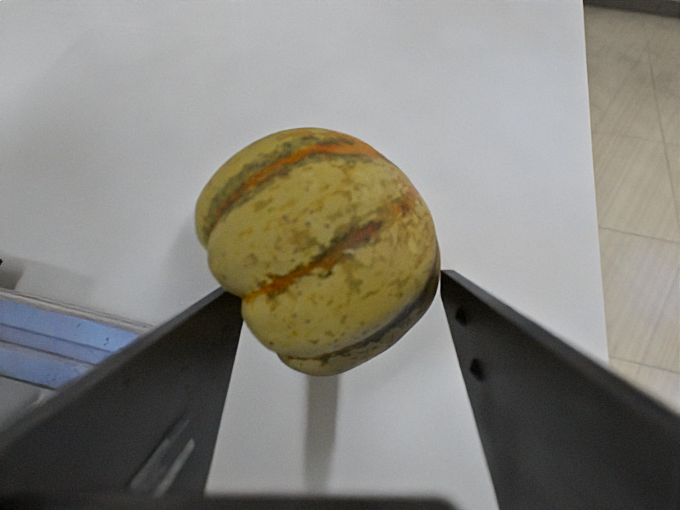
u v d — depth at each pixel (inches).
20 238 6.30
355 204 2.80
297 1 9.08
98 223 6.44
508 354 2.25
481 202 6.76
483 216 6.64
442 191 6.85
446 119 7.58
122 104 7.59
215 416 3.02
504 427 2.37
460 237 6.45
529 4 9.17
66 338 4.49
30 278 6.01
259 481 4.89
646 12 58.68
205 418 2.82
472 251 6.34
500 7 9.11
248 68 8.10
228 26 8.65
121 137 7.24
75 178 6.82
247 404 5.27
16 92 7.67
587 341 5.73
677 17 58.42
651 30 57.30
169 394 2.30
